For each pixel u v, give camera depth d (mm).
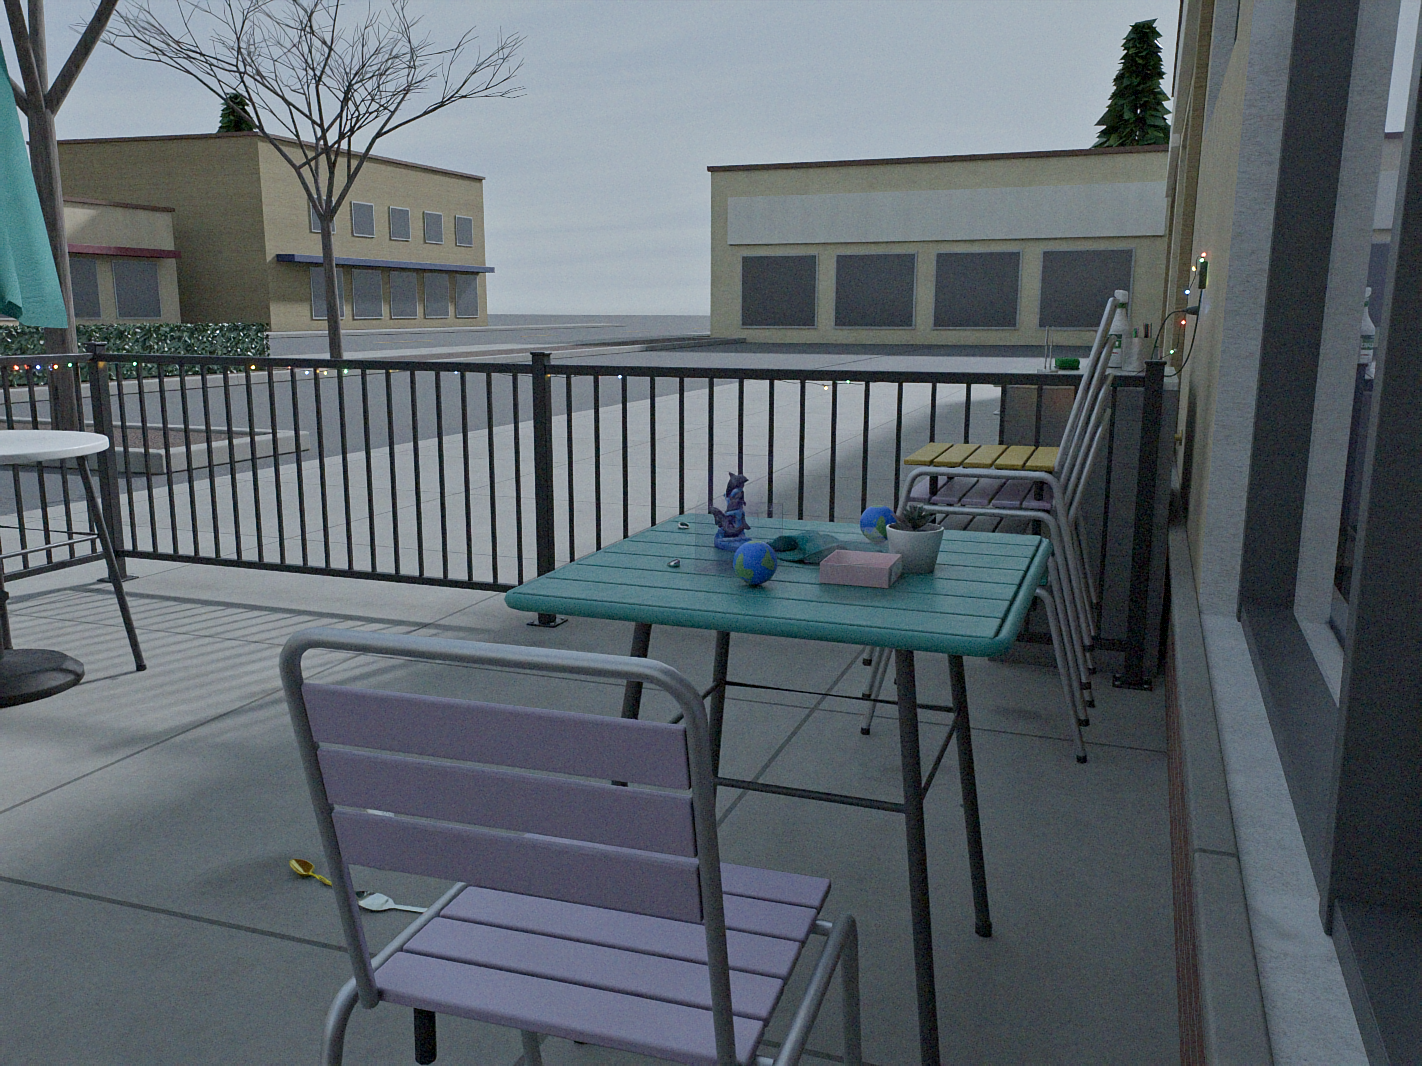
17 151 3330
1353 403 1662
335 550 5515
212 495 4675
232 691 3507
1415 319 1166
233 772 2902
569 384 4055
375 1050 1826
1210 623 2550
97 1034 1875
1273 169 2435
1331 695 1669
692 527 2151
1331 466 1810
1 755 3022
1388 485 1198
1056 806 2710
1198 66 5054
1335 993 1188
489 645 951
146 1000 1963
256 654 3876
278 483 4557
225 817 2649
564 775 2877
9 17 8278
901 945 2121
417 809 1048
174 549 4789
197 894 2308
